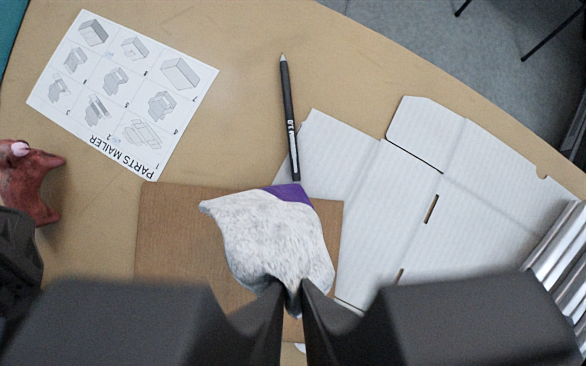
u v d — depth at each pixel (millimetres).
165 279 290
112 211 299
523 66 1214
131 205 299
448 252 295
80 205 299
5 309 120
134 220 298
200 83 309
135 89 308
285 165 300
